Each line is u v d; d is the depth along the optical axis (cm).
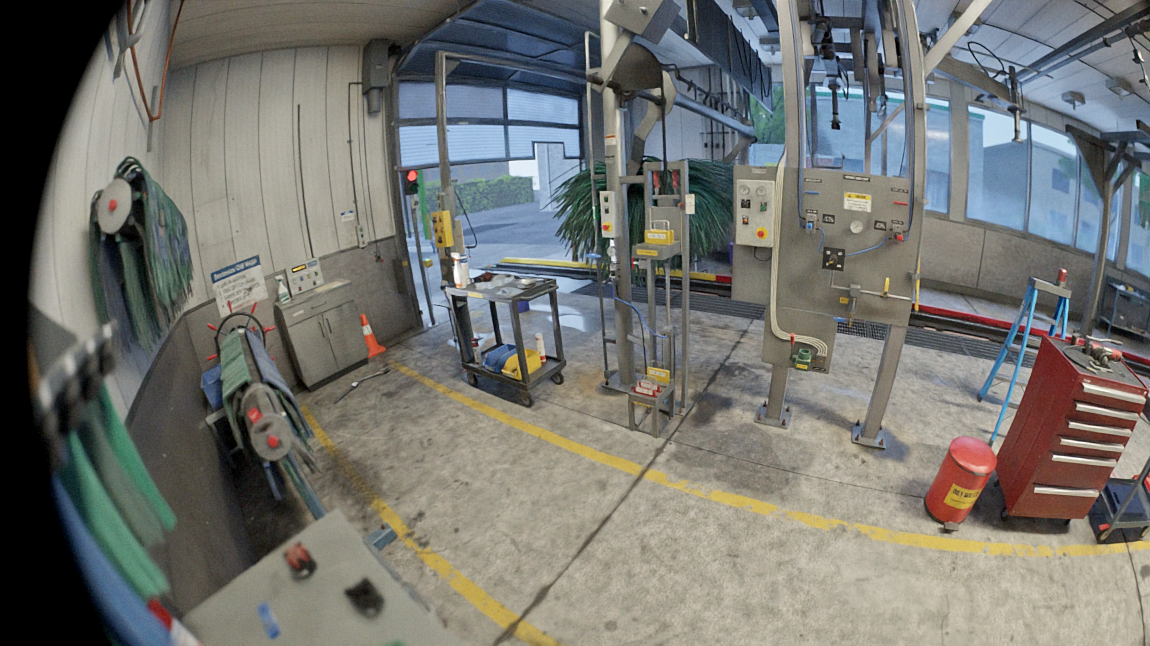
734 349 346.9
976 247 457.7
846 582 126.1
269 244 250.5
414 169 367.6
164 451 58.2
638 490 194.0
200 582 39.3
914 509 153.7
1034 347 293.2
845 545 144.7
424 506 176.8
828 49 229.3
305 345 270.6
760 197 190.2
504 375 275.7
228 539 86.8
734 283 223.5
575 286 563.2
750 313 439.2
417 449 222.3
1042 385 114.4
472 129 443.5
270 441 77.7
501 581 138.9
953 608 94.5
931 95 408.0
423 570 138.2
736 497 184.3
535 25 314.8
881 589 117.6
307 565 47.8
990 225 430.7
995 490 145.4
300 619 37.6
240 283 226.8
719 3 310.3
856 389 268.8
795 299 208.1
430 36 277.3
